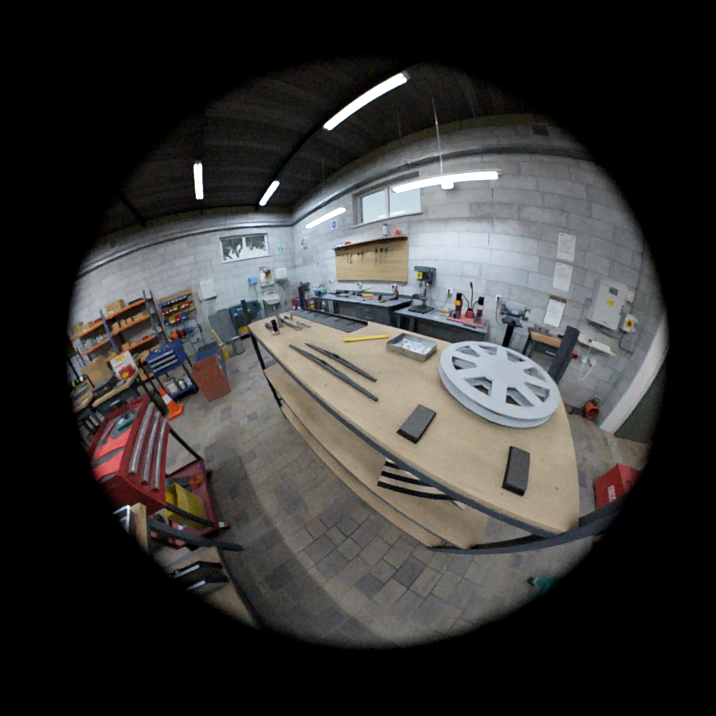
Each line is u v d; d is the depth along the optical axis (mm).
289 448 1230
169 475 570
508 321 1439
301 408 903
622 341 538
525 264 1234
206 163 831
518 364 386
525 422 239
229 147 780
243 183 1780
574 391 1138
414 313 2012
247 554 403
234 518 595
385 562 484
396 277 2484
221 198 1939
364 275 2902
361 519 745
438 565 420
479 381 379
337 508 811
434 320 1763
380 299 2339
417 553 514
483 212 1283
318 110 660
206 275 2744
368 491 824
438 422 313
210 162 859
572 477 116
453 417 320
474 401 319
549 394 259
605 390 773
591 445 644
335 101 558
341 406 371
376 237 2430
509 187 918
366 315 2424
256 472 974
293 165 1741
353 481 887
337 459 638
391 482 526
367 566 465
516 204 978
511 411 245
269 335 819
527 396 270
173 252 1877
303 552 514
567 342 318
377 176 1796
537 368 355
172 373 2190
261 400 1761
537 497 124
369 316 2390
